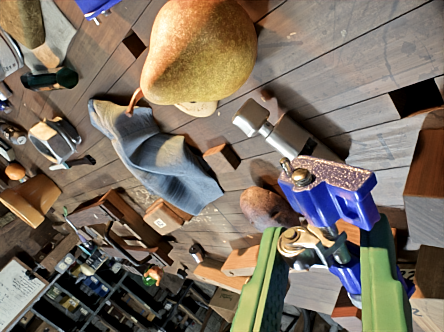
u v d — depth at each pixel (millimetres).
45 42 382
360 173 111
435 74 175
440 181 165
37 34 350
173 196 436
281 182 136
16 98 590
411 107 207
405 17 164
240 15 183
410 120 202
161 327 4256
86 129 508
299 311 3148
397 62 182
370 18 173
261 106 246
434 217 168
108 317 4257
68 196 965
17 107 625
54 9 324
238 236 479
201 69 177
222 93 201
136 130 361
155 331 4313
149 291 4678
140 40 318
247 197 319
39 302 3787
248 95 264
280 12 199
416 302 213
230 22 176
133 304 4383
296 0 188
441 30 159
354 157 249
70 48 364
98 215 678
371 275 115
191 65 174
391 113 206
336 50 197
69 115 506
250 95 263
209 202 448
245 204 321
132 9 266
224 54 178
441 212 164
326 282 429
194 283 4772
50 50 388
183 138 354
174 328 4829
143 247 705
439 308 204
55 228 1601
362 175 110
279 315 138
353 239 287
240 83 201
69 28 333
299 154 239
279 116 262
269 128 241
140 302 4234
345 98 217
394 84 192
